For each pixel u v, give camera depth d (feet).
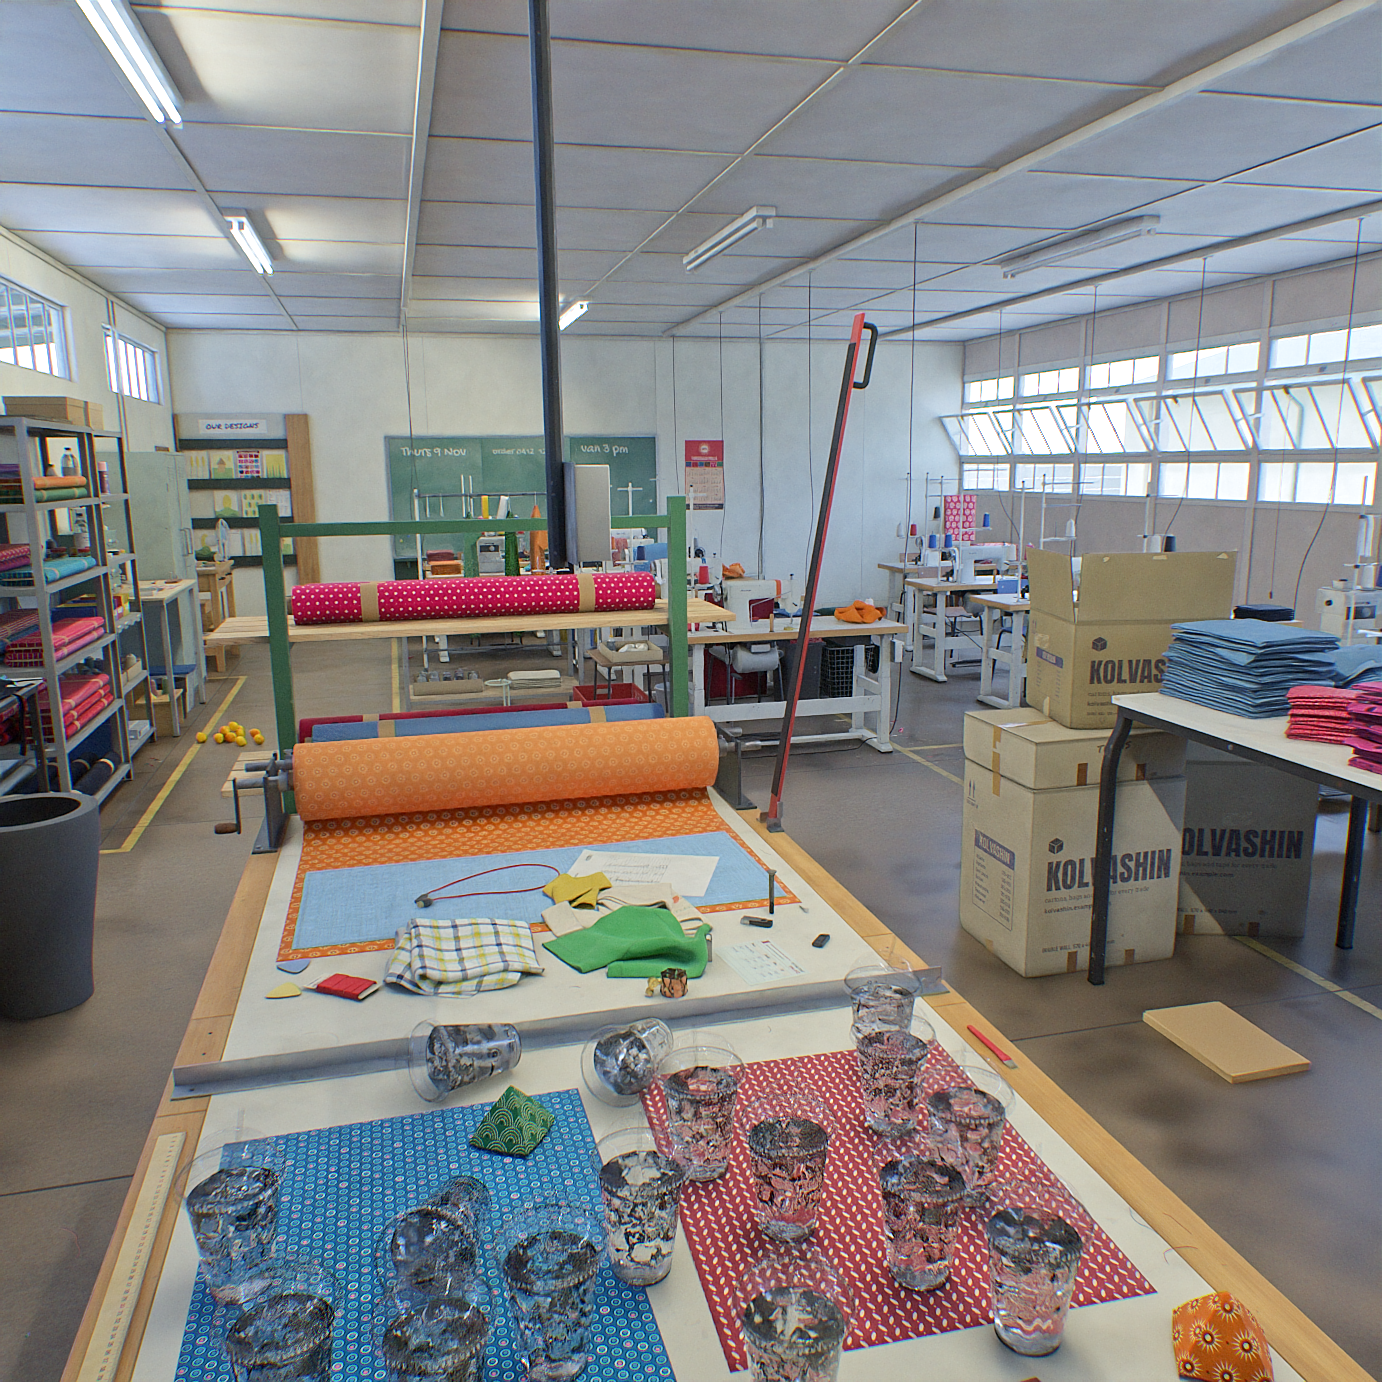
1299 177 18.101
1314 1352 3.311
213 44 11.877
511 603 9.463
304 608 9.048
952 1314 3.471
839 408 7.723
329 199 18.690
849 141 15.762
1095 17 11.429
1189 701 11.367
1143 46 12.251
